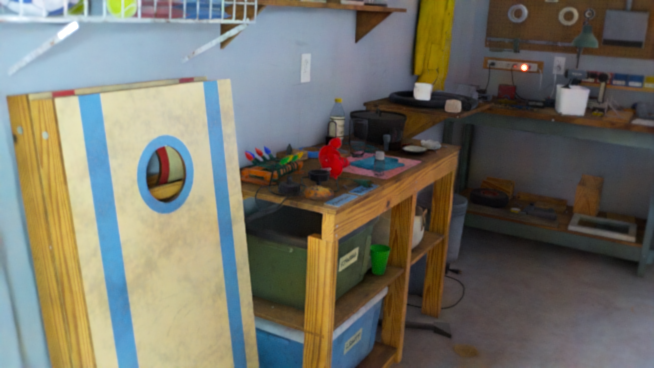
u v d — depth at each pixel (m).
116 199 1.498
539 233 3.914
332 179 2.185
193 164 1.730
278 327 2.155
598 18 4.012
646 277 3.667
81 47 1.587
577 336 2.937
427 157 2.595
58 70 1.539
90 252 1.437
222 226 1.850
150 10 1.483
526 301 3.283
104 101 1.455
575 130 3.680
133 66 1.750
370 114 2.862
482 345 2.819
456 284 3.454
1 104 1.422
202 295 1.784
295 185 1.982
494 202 4.153
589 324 3.060
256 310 2.118
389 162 2.404
